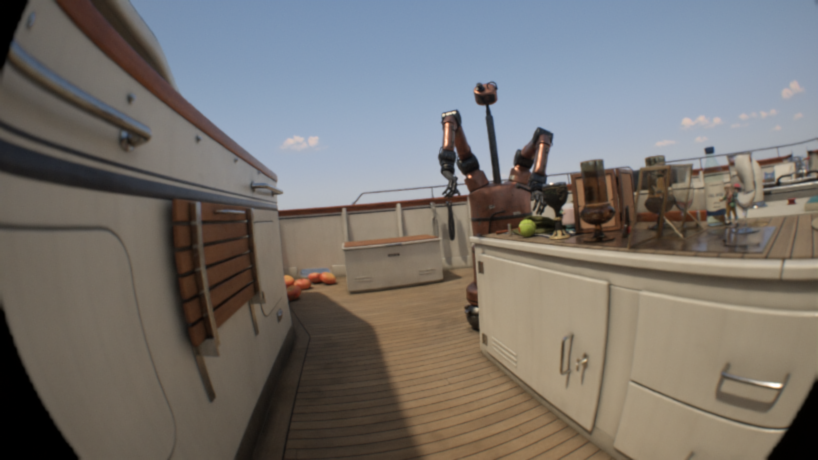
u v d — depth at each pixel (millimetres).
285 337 1322
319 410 846
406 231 3459
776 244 244
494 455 585
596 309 591
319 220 3422
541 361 793
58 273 144
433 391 982
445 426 755
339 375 1127
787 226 288
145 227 384
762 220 420
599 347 566
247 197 1052
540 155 1259
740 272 261
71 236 183
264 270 1165
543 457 532
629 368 480
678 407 311
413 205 3474
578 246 710
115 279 269
